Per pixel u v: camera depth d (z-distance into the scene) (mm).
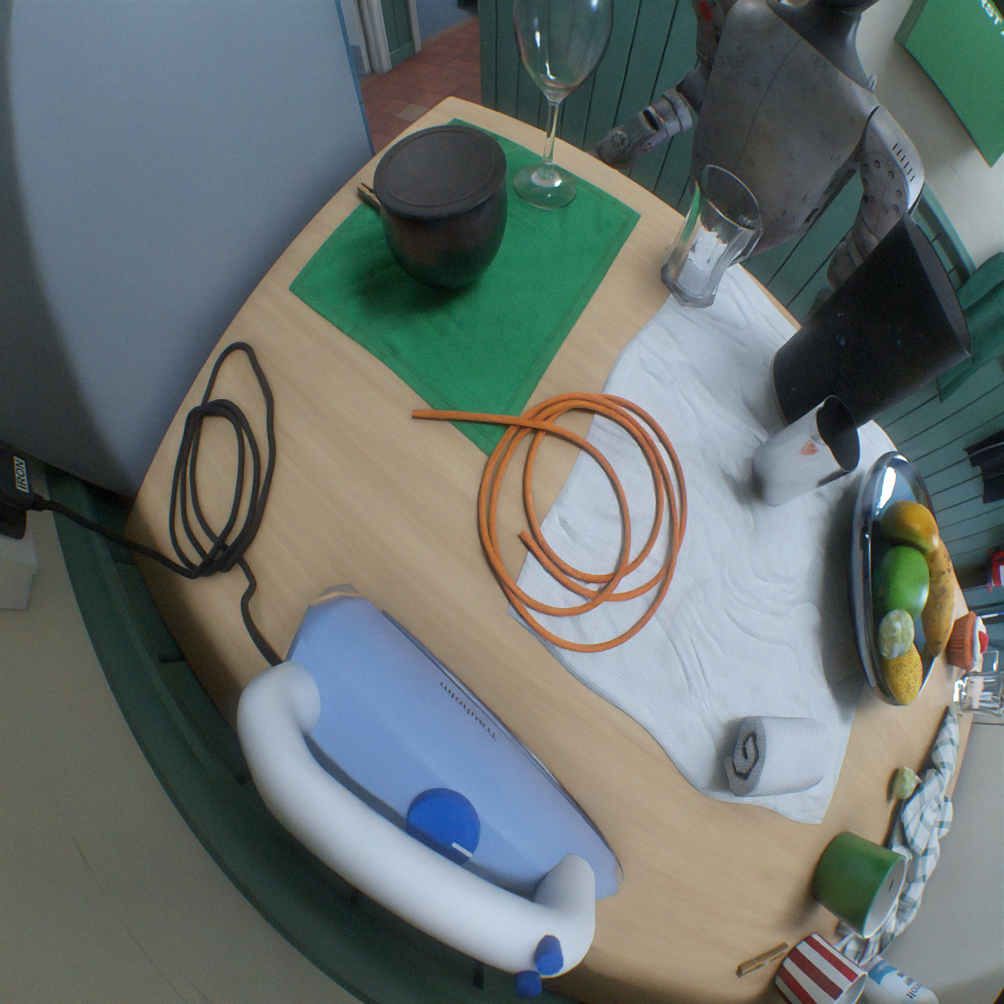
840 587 261
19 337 101
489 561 270
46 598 129
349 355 302
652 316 310
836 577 263
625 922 213
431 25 1939
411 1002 132
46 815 51
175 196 194
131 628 186
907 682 164
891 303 138
